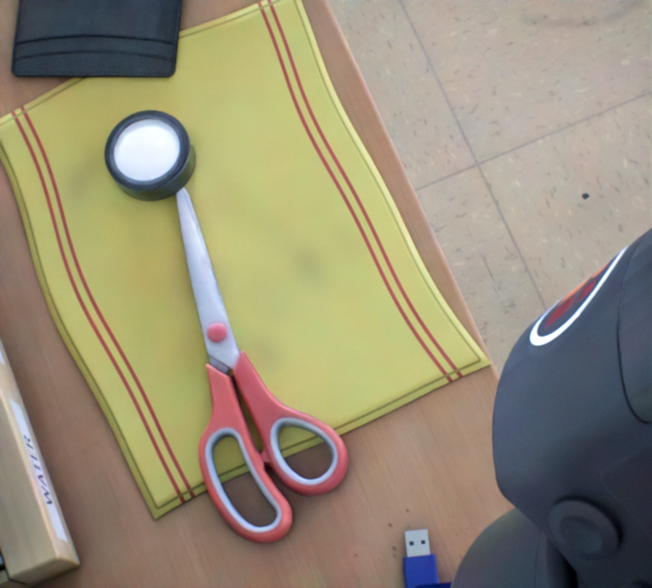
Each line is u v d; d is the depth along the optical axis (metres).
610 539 0.237
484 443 0.818
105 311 0.856
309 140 0.874
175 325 0.851
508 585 0.277
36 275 0.867
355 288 0.848
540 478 0.240
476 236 1.812
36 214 0.876
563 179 1.823
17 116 0.894
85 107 0.892
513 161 1.834
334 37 0.893
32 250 0.870
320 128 0.876
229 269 0.857
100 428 0.839
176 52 0.893
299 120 0.878
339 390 0.832
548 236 1.804
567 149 1.833
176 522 0.821
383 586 0.802
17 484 0.786
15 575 0.773
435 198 1.830
